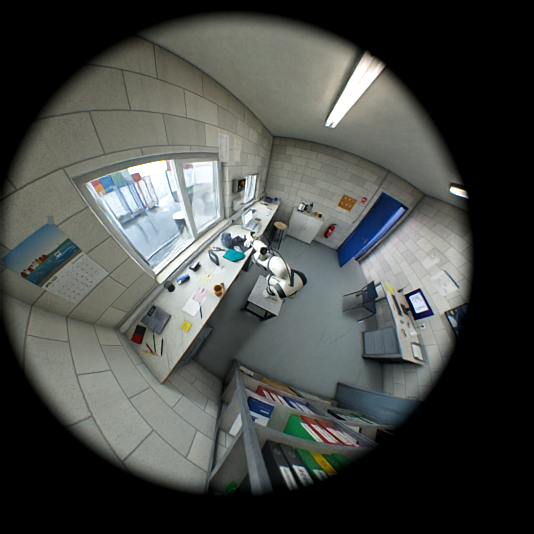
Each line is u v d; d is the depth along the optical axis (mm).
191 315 783
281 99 504
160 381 418
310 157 1686
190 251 1190
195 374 770
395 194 944
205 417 317
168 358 538
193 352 969
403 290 797
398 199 938
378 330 835
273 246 2713
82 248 291
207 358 1117
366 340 951
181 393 432
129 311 649
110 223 440
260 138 1353
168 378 503
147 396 266
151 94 203
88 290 344
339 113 374
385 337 669
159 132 371
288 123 980
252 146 1282
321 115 551
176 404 322
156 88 194
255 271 2163
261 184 2442
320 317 1461
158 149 430
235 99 572
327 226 2491
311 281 1986
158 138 389
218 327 1428
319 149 1467
